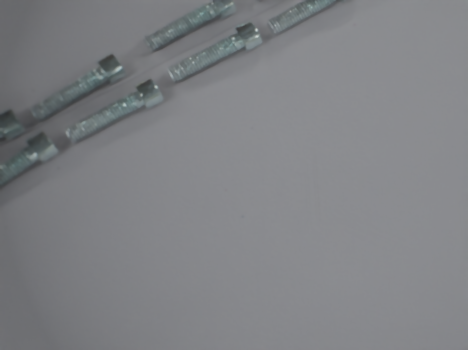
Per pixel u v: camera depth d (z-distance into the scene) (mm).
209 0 638
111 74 611
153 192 586
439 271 559
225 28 638
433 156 592
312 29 636
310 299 554
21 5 650
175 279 561
